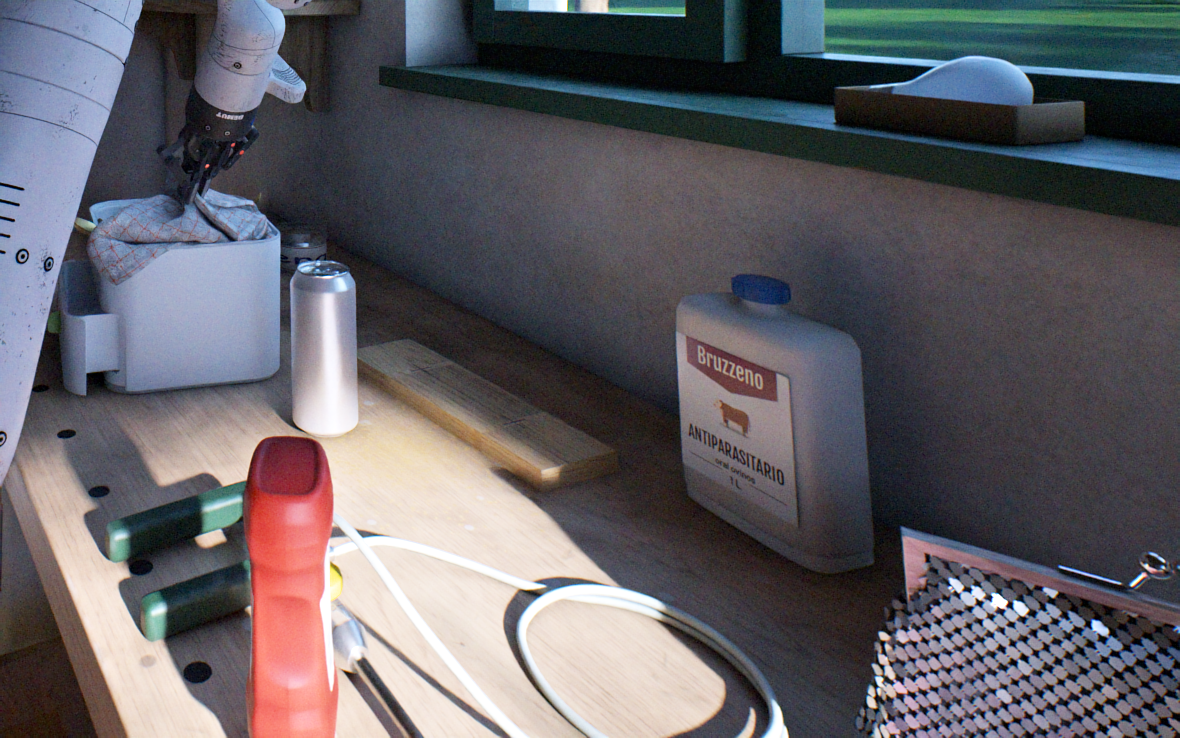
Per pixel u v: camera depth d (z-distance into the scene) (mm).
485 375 1151
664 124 1022
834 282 908
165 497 892
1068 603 574
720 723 655
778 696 681
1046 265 773
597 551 820
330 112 1715
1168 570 557
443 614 740
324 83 1712
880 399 881
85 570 793
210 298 1113
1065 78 876
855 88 924
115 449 980
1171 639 559
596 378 1149
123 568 793
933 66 960
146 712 652
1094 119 861
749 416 840
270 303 1133
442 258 1425
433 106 1434
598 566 801
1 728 1551
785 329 825
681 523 865
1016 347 792
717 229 1009
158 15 2265
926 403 849
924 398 850
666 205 1063
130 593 764
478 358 1200
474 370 1164
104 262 1078
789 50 1092
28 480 929
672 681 687
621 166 1115
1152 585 740
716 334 863
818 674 703
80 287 1313
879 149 837
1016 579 586
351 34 1642
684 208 1042
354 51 1635
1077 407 764
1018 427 796
